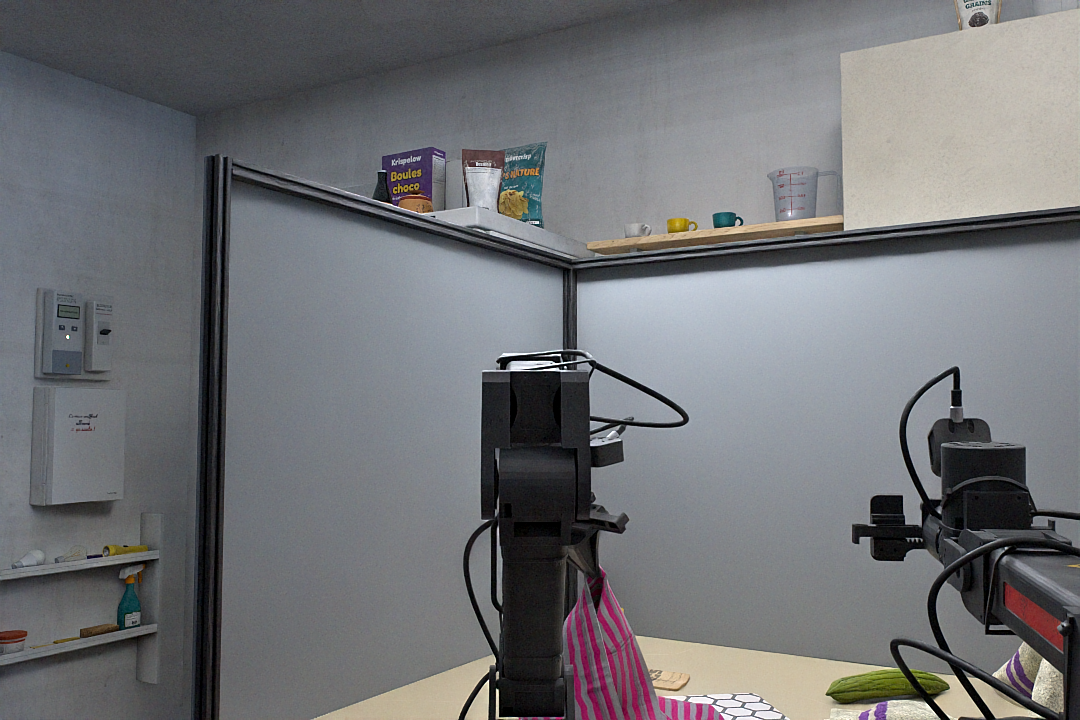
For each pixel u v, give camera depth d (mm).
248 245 1169
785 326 1612
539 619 822
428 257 1471
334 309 1292
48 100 3256
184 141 3737
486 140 3075
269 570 1179
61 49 3112
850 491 1541
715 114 2684
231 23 2910
